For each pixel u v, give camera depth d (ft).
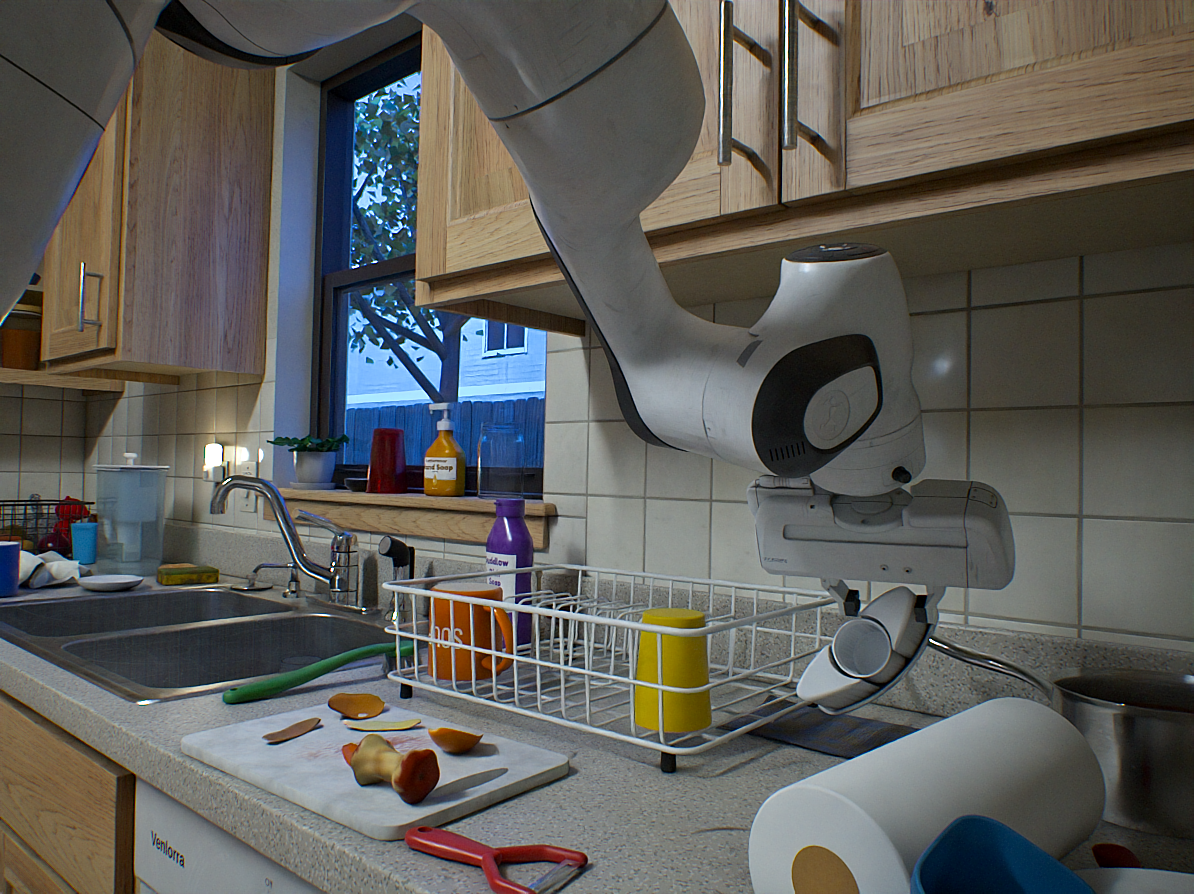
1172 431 2.659
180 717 2.846
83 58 0.803
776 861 1.485
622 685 3.416
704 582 3.508
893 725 2.900
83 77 0.810
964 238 2.667
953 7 2.091
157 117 5.788
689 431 1.977
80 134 0.833
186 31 1.213
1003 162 2.033
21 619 4.958
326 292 6.421
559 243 1.773
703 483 3.801
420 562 4.978
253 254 6.299
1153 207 2.316
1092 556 2.794
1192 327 2.633
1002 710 1.802
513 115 1.427
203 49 1.249
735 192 2.483
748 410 1.799
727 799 2.233
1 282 0.809
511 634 3.085
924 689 3.069
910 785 1.452
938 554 2.191
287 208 6.339
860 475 2.082
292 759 2.360
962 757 1.573
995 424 3.007
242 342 6.237
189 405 7.193
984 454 3.028
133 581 5.593
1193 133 1.810
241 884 2.321
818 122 2.317
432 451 5.052
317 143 6.521
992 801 1.505
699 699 2.572
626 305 1.953
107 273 5.658
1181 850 1.949
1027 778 1.599
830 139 2.292
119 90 0.891
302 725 2.635
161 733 2.671
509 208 3.113
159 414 7.585
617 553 4.108
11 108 0.742
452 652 2.948
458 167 3.347
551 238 1.794
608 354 2.083
